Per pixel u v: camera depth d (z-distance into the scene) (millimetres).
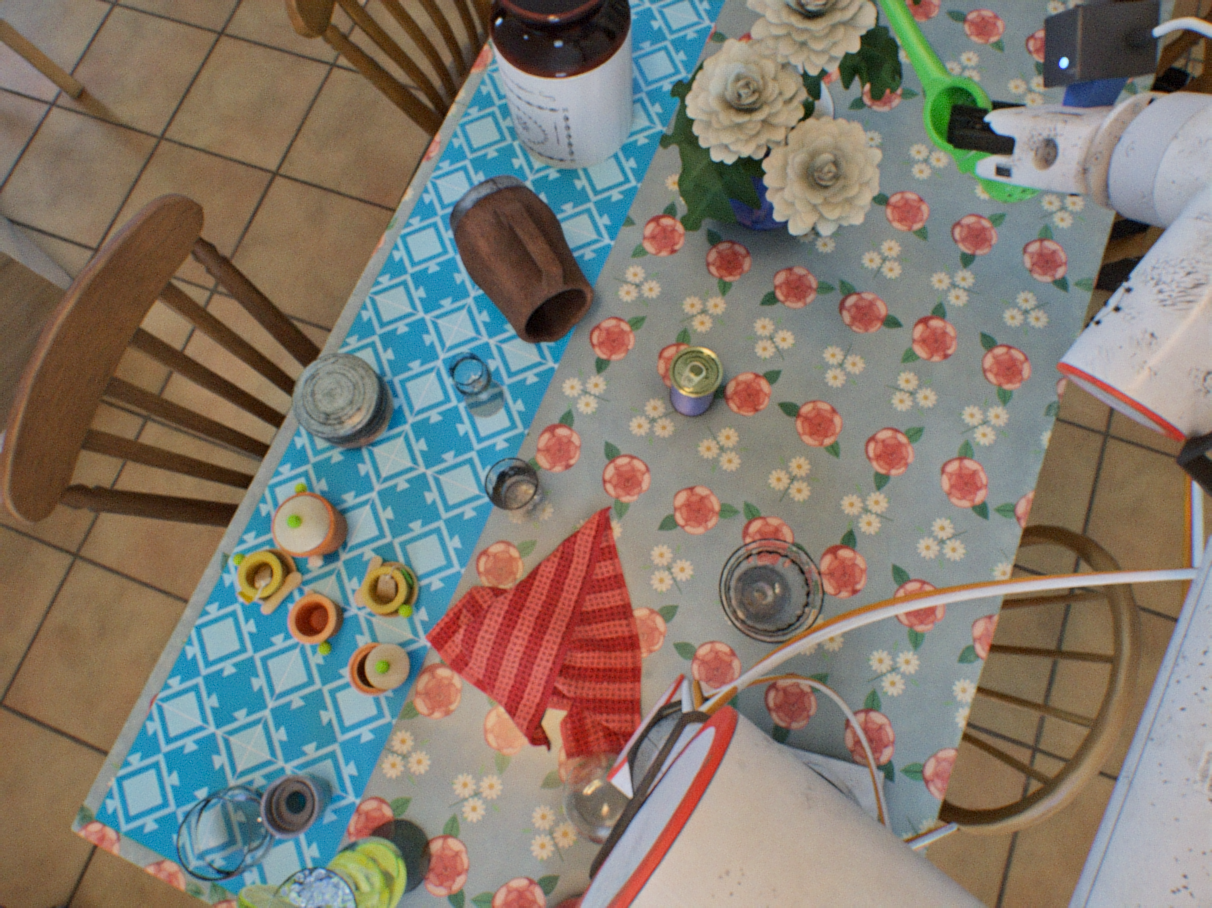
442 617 920
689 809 260
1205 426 433
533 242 862
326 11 1114
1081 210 1008
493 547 939
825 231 592
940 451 938
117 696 1668
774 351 982
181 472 1121
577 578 919
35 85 2092
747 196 824
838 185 568
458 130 1089
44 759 1642
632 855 287
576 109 945
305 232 1930
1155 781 326
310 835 867
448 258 1039
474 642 881
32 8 2161
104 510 1007
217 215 1956
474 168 1072
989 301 983
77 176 2010
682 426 964
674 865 252
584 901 318
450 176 1071
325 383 907
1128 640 818
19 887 1580
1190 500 484
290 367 1840
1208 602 373
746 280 1009
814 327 987
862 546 915
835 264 1008
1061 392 949
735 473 945
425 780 876
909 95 1065
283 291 1892
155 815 881
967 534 912
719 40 1104
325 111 2017
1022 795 1525
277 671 915
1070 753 1538
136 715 911
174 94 2058
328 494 966
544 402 982
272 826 813
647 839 281
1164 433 457
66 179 2010
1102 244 995
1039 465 928
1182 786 317
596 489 950
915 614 892
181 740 901
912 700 869
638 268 1021
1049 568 1629
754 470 945
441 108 1394
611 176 1057
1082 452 1687
